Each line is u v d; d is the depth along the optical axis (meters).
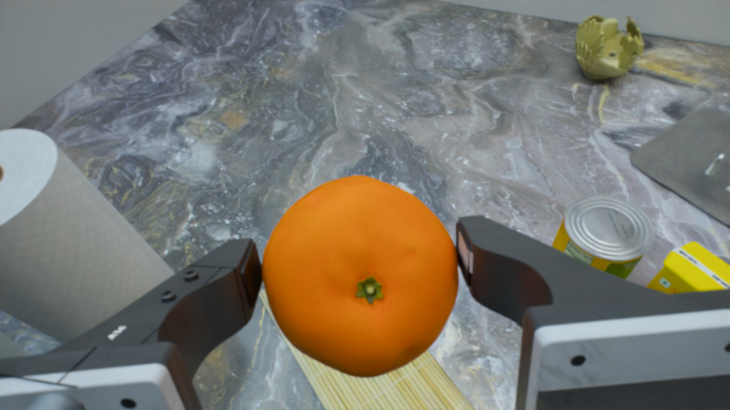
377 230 0.135
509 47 0.756
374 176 0.604
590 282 0.109
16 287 0.336
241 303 0.138
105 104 0.774
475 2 0.840
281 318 0.141
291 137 0.671
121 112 0.754
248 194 0.607
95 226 0.368
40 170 0.330
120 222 0.407
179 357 0.090
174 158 0.668
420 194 0.576
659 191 0.541
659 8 0.703
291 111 0.709
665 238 0.500
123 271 0.403
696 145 0.578
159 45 0.880
